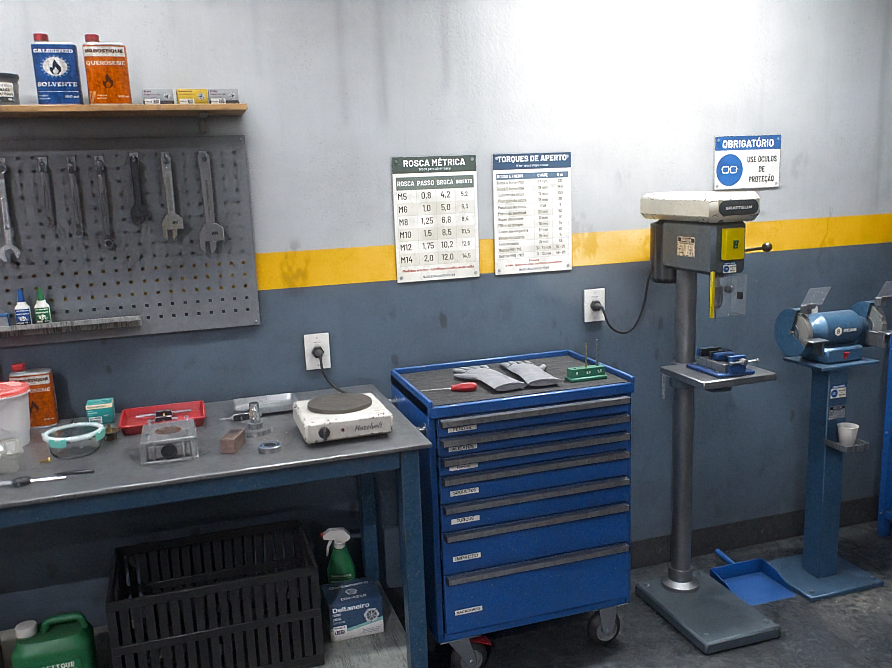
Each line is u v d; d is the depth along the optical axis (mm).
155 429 2166
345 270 2730
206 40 2475
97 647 2509
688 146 3048
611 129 2940
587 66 2869
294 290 2689
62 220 2426
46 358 2493
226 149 2533
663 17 2925
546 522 2534
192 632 2231
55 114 2286
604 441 2548
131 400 2591
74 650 2114
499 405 2440
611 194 2985
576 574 2631
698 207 2594
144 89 2308
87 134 2420
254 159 2578
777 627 2783
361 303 2767
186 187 2516
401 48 2659
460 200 2806
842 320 2950
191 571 2749
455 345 2900
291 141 2603
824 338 2937
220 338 2643
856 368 3487
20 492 1915
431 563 2518
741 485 3407
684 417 2919
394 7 2629
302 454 2104
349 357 2787
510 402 2450
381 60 2646
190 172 2512
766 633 2767
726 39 3019
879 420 3578
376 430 2195
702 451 3314
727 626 2792
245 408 2518
